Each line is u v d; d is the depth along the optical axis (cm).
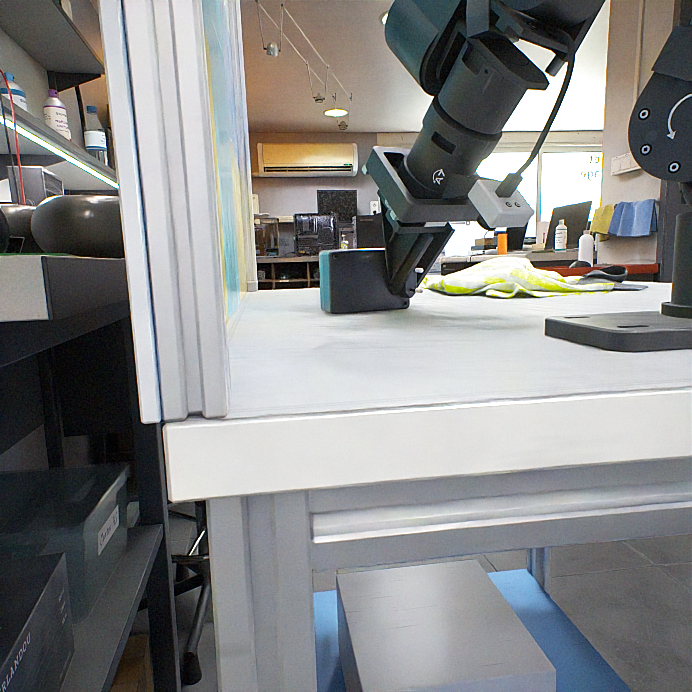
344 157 545.4
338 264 49.5
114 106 15.4
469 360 25.4
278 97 439.7
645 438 19.4
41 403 173.5
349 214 558.8
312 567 19.5
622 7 263.5
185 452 17.1
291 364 25.9
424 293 76.1
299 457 17.7
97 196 58.1
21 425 158.7
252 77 391.7
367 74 393.4
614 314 32.7
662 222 242.5
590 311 44.7
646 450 19.4
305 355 28.3
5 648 42.7
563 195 620.0
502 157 597.4
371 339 33.3
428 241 46.9
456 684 69.1
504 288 62.9
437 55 41.3
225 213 52.4
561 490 20.4
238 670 19.6
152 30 15.4
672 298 31.5
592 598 145.0
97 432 182.6
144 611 145.9
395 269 51.4
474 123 40.3
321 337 35.0
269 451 17.5
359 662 73.0
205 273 16.4
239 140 96.3
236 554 18.9
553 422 18.8
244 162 97.4
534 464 18.9
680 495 21.8
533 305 51.9
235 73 94.7
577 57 379.1
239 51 94.3
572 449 19.0
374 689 68.4
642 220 245.6
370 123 531.6
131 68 15.3
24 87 186.4
